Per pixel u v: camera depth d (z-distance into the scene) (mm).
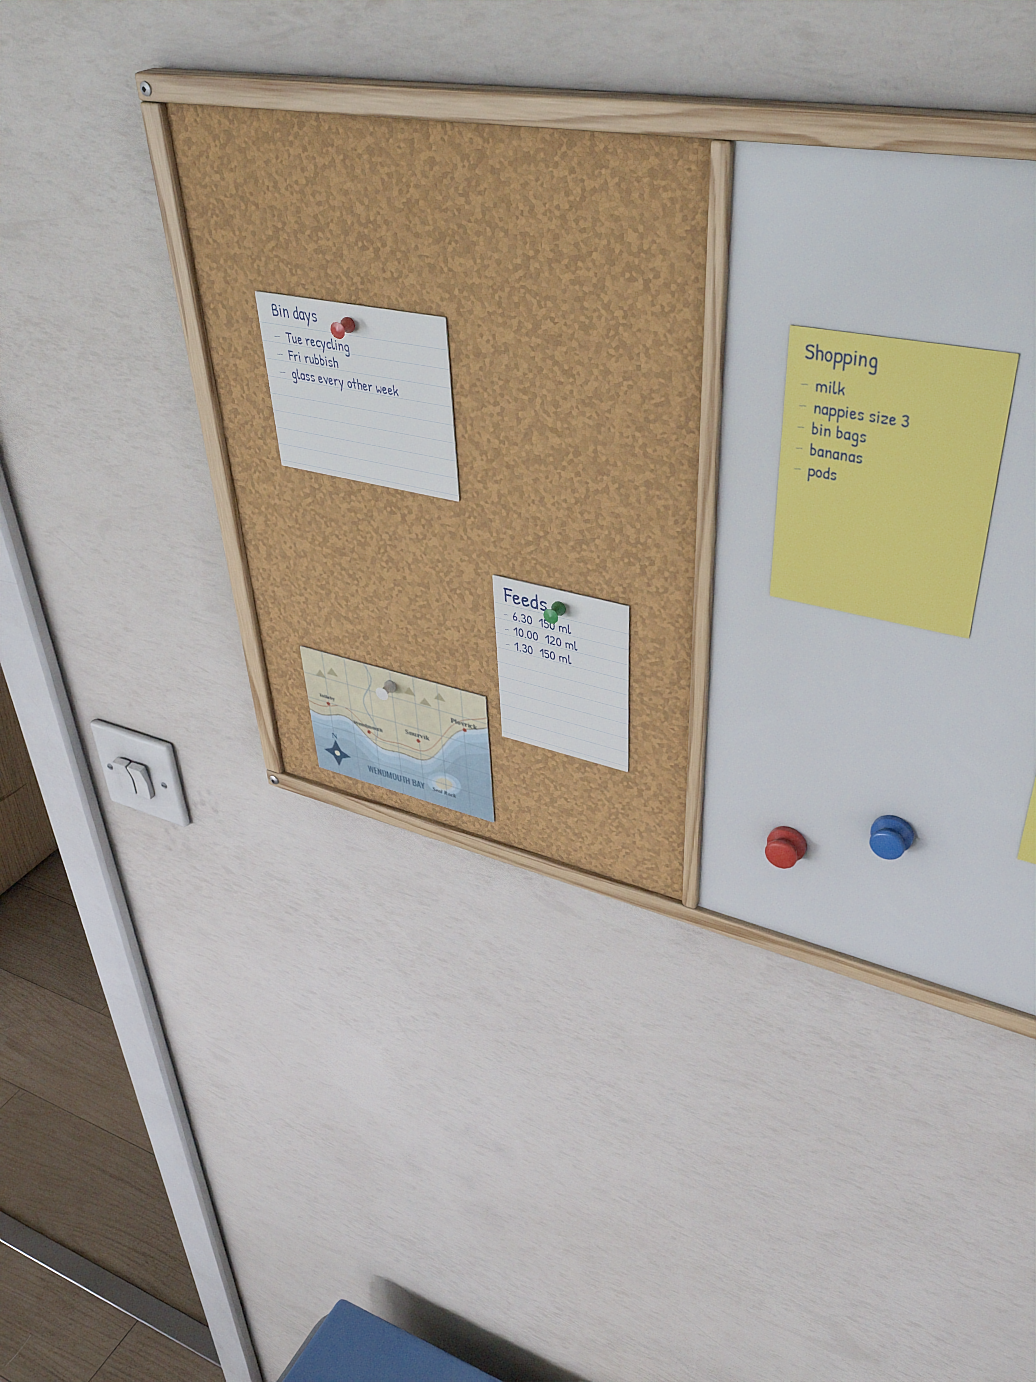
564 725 830
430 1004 1090
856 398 628
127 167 788
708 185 610
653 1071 993
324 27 678
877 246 588
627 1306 1187
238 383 816
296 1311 1552
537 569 778
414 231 699
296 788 993
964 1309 962
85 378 900
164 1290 1965
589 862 887
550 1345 1295
